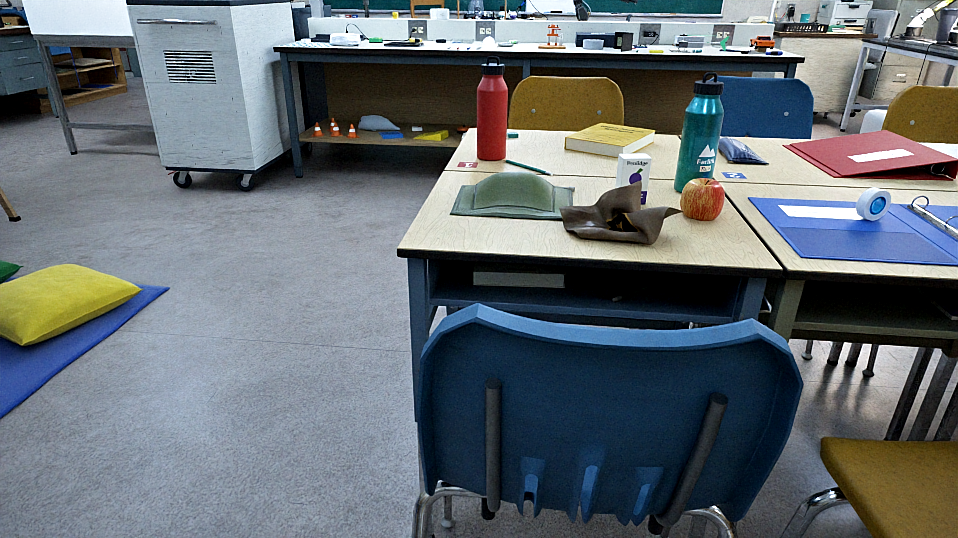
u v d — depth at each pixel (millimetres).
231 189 3461
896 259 928
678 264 919
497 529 1319
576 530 1318
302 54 3354
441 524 1330
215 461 1500
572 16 6943
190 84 3144
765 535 1310
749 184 1284
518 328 552
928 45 3833
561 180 1301
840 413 1686
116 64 6260
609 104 2031
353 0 7155
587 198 1193
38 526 1318
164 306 2212
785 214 1109
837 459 879
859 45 4838
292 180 3626
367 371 1852
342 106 4011
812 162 1436
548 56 3167
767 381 601
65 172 3743
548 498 751
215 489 1417
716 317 1000
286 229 2908
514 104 2047
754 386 602
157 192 3402
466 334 601
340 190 3459
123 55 7785
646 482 679
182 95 3174
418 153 4221
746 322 556
